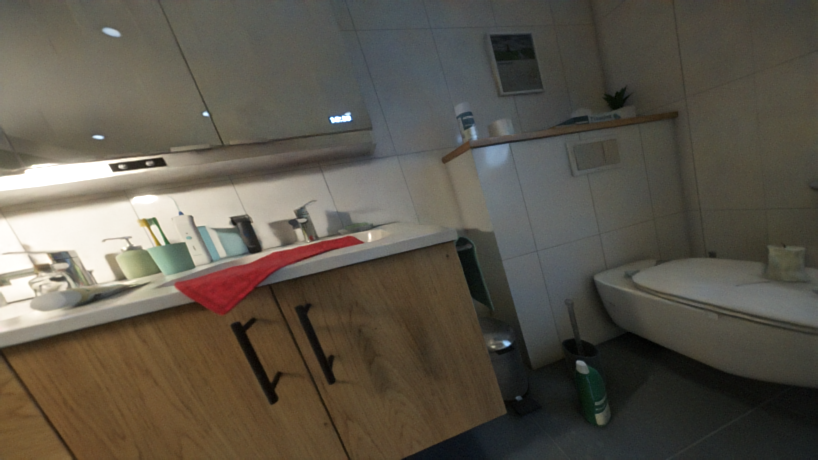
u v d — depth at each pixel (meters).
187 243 0.619
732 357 0.543
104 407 0.294
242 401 0.332
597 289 0.811
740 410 0.571
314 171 0.778
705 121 0.802
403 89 0.825
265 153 0.612
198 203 0.710
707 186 0.851
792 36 0.613
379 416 0.383
